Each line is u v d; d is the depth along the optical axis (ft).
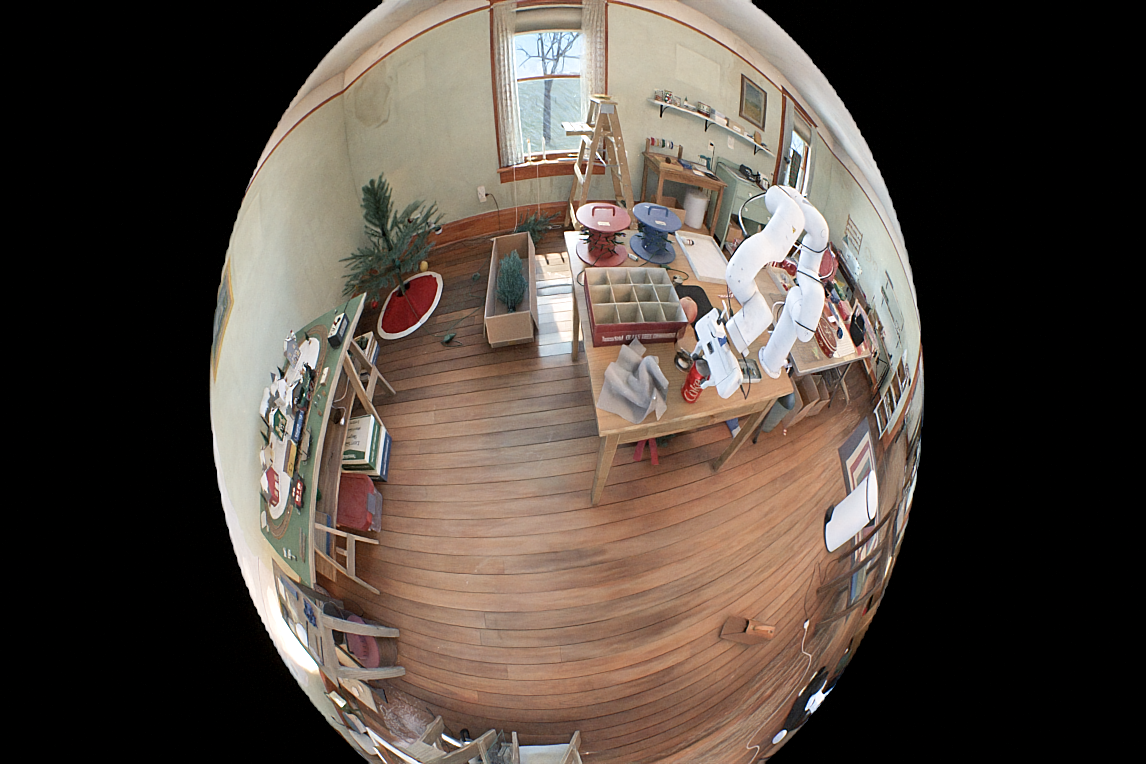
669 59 4.297
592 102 5.406
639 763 1.751
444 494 4.486
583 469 4.748
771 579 3.345
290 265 3.048
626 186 6.292
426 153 5.939
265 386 2.379
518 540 4.157
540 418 5.231
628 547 4.072
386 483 4.495
